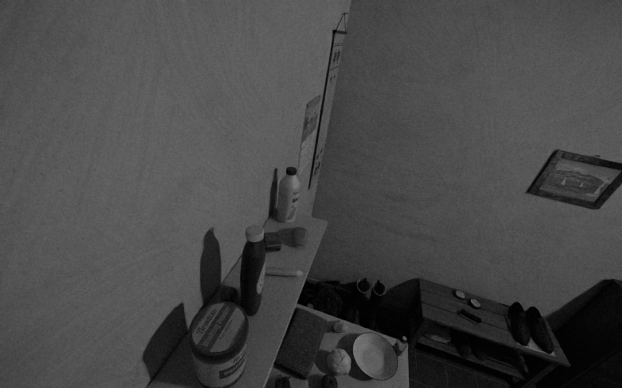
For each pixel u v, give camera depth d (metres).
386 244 1.941
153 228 0.393
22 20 0.198
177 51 0.348
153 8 0.298
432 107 1.429
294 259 0.795
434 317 1.700
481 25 1.212
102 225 0.310
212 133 0.474
